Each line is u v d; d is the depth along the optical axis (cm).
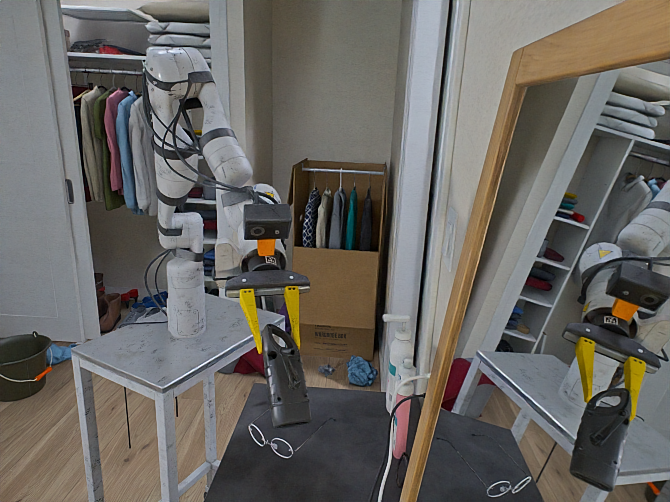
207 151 85.8
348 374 268.7
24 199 267.0
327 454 88.5
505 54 61.8
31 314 287.5
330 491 79.9
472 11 84.1
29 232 272.5
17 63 246.4
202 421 223.5
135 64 309.9
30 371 233.6
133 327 128.7
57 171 261.2
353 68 303.9
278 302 352.3
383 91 306.6
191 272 119.5
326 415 99.8
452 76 90.8
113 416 225.0
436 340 100.2
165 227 112.7
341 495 79.2
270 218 65.3
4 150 259.8
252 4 248.0
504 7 63.8
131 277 355.7
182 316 122.0
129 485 185.0
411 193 207.6
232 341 123.0
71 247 274.8
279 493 79.1
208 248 345.2
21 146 258.5
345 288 267.3
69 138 260.1
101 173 287.5
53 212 268.1
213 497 77.8
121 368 108.5
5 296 285.1
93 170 279.5
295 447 89.9
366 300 266.8
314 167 307.7
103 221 344.5
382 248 336.6
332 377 265.0
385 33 296.9
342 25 297.2
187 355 115.2
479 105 74.2
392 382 98.7
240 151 86.7
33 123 254.6
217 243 69.5
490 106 67.6
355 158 319.9
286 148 321.0
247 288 67.7
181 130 98.0
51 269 278.2
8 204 268.5
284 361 55.5
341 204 283.3
